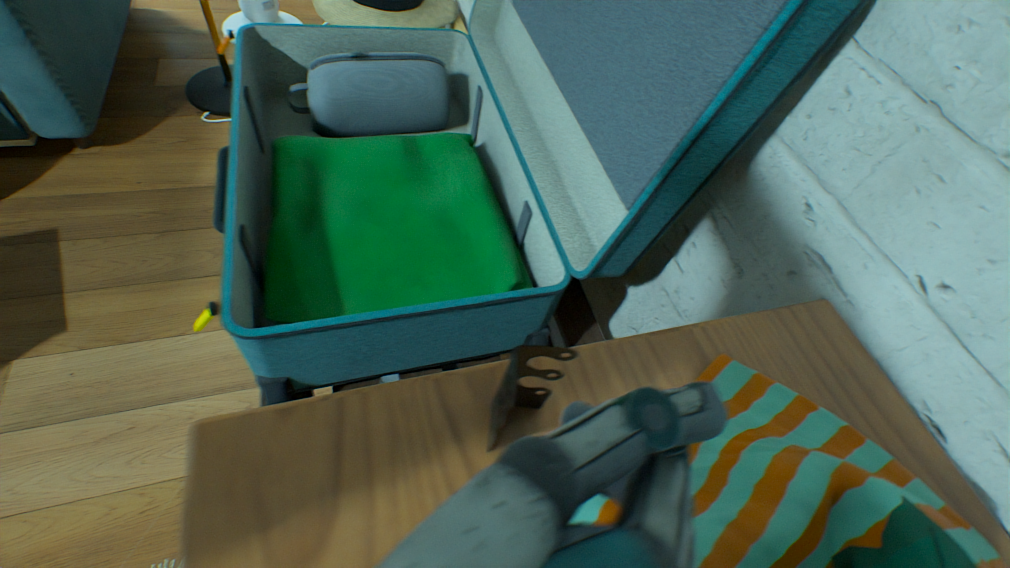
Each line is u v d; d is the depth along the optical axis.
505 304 0.520
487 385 0.277
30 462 0.893
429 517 0.103
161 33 1.715
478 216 0.661
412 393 0.266
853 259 0.363
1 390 0.954
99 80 1.339
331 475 0.234
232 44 1.752
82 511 0.864
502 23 0.810
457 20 1.236
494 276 0.611
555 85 0.662
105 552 0.836
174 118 1.480
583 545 0.101
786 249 0.418
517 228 0.672
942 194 0.303
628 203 0.518
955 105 0.291
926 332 0.322
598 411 0.130
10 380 0.968
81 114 1.232
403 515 0.230
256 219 0.624
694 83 0.433
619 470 0.118
